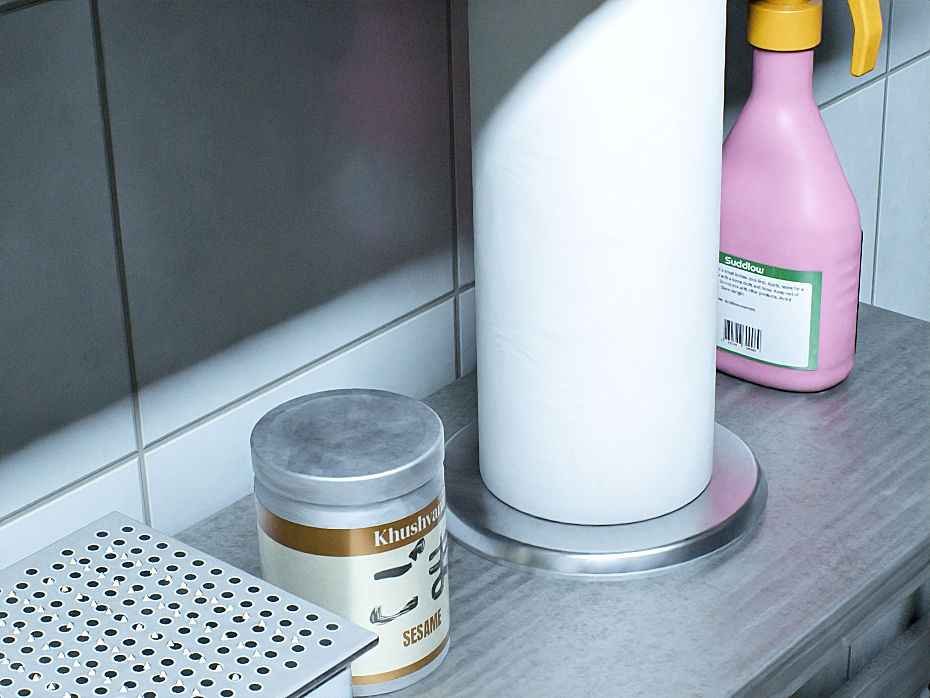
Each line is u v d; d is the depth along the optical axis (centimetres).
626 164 79.9
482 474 90.1
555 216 81.1
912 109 132.0
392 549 76.1
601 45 77.8
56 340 82.3
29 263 80.2
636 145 79.7
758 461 91.7
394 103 93.9
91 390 84.5
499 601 84.1
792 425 96.8
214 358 89.5
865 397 99.0
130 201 83.3
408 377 100.0
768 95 95.3
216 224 87.4
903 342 104.2
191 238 86.5
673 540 85.7
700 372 86.0
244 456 92.6
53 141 79.5
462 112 97.8
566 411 84.7
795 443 95.2
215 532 89.5
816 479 92.2
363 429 77.7
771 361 99.0
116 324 84.6
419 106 95.3
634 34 77.7
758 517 88.6
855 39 92.0
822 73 122.2
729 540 86.8
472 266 101.5
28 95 78.0
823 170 95.7
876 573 85.3
